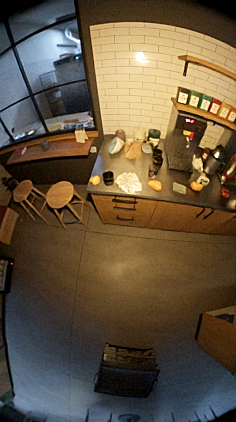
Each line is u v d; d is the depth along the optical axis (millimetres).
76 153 1098
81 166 1664
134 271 1551
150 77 562
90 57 425
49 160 1556
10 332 1086
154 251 1638
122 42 311
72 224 1816
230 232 1432
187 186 940
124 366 754
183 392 618
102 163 1051
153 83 606
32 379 699
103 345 1151
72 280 1516
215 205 870
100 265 1592
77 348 1115
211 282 1409
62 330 1223
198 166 952
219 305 1252
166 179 967
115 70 535
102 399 653
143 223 1527
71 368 944
